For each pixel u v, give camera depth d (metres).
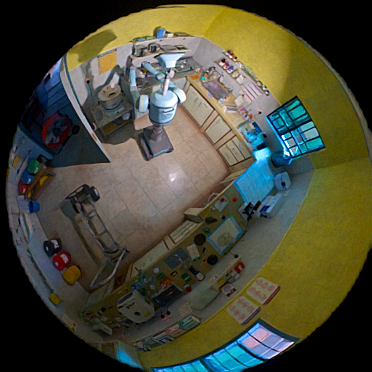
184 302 1.273
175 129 2.611
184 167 2.583
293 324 0.361
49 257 1.241
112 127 2.057
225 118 1.999
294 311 0.471
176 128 2.620
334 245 0.631
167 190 2.436
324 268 0.569
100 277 1.821
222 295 1.100
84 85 1.126
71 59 0.436
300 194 1.595
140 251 2.158
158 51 1.293
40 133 1.517
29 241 0.790
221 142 2.539
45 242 1.207
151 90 1.761
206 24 1.002
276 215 1.670
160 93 1.217
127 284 1.263
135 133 2.349
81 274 1.683
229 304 0.949
